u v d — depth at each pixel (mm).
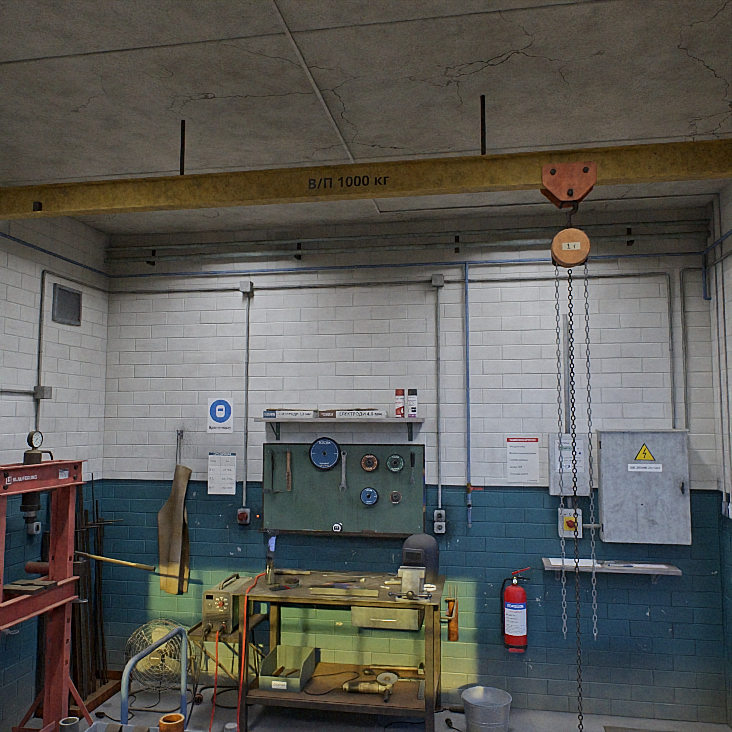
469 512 4511
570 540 4430
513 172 2883
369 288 4809
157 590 4903
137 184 3195
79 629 4499
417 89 2884
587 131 3298
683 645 4258
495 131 3300
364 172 3001
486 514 4537
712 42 2523
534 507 4487
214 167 3798
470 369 4636
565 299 4561
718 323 4243
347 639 4632
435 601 3843
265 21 2395
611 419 4446
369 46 2553
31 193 3292
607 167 2815
